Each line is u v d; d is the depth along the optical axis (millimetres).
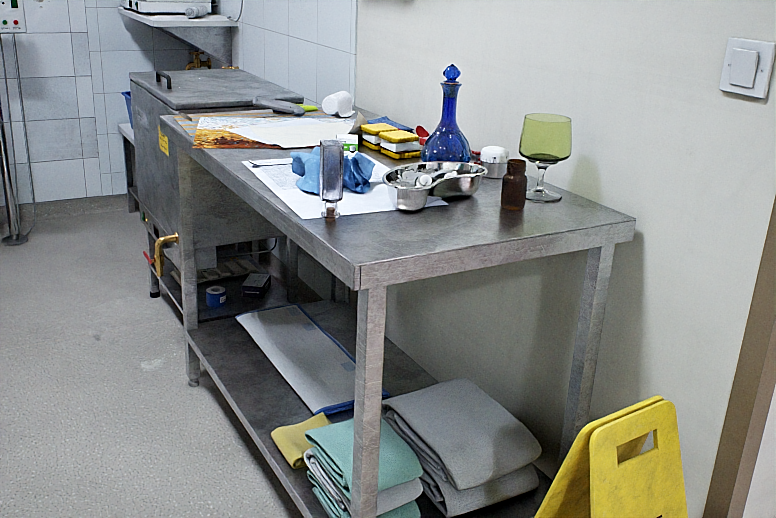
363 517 1417
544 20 1669
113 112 3872
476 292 2037
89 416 2292
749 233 1305
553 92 1675
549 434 1851
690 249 1416
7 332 2754
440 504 1667
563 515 1409
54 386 2437
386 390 2082
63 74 3706
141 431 2233
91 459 2104
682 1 1357
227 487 2019
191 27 3316
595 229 1446
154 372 2541
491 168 1701
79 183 3906
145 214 2862
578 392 1605
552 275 1761
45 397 2377
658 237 1477
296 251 2679
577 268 1686
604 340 1644
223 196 2463
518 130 1796
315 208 1461
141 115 2689
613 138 1542
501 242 1345
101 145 3896
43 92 3689
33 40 3597
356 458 1388
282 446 1827
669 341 1489
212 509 1938
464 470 1625
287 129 2069
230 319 2475
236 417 2319
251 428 1925
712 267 1379
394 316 2456
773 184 1254
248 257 3119
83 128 3829
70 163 3853
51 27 3615
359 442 1367
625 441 1276
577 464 1307
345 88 2519
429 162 1603
